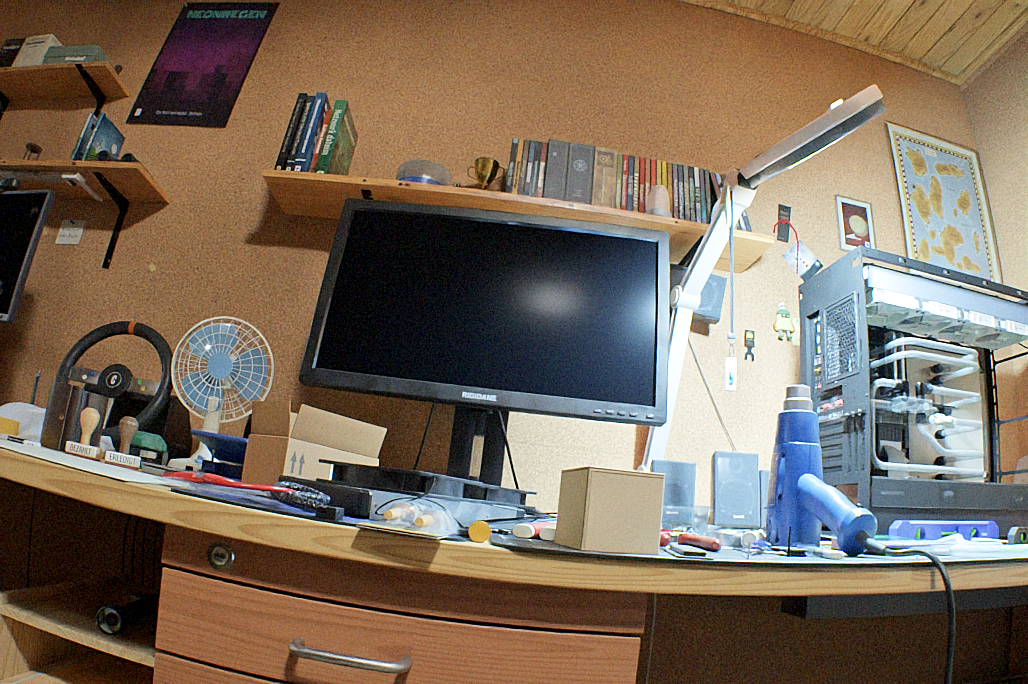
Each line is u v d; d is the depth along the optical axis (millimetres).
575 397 993
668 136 1621
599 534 512
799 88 1723
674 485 1122
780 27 1791
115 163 1260
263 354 1068
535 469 1361
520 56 1654
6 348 1310
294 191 1345
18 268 1057
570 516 553
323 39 1625
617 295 1065
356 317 1031
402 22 1660
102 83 1459
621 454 1385
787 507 740
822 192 1624
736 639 1290
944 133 1753
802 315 1201
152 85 1544
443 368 1003
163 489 474
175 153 1494
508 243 1095
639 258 1095
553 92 1628
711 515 1158
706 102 1668
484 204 1336
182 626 458
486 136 1572
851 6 1655
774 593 480
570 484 571
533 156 1411
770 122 1672
